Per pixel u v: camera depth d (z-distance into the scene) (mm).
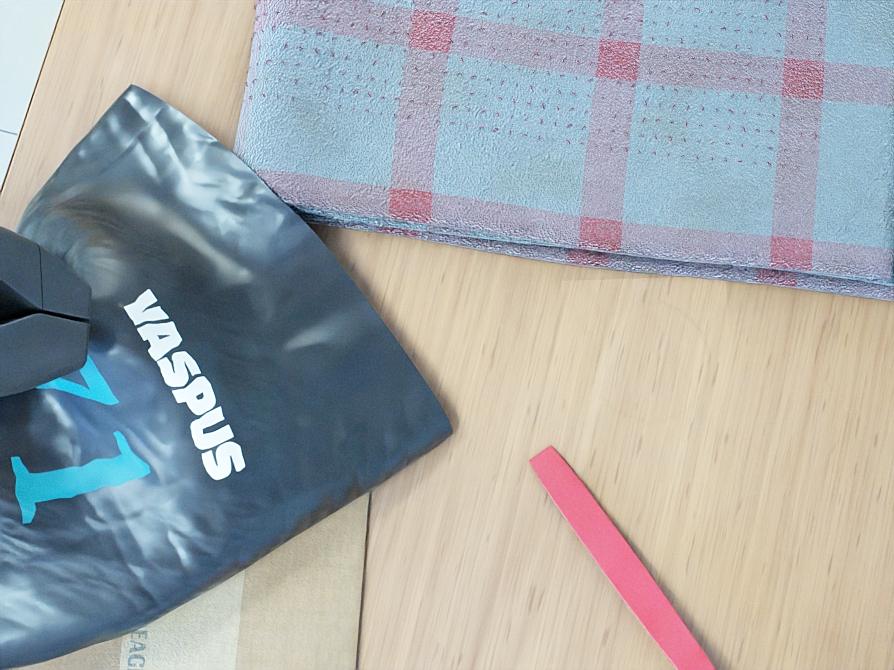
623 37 644
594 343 633
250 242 612
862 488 627
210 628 597
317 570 604
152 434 562
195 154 620
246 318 594
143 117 625
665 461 625
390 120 629
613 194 627
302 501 582
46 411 572
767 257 625
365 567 609
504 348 631
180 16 653
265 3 633
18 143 637
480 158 627
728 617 613
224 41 651
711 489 623
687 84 642
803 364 637
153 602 566
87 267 557
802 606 616
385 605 606
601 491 621
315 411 592
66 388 568
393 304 632
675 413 629
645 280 640
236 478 570
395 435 602
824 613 616
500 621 607
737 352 636
